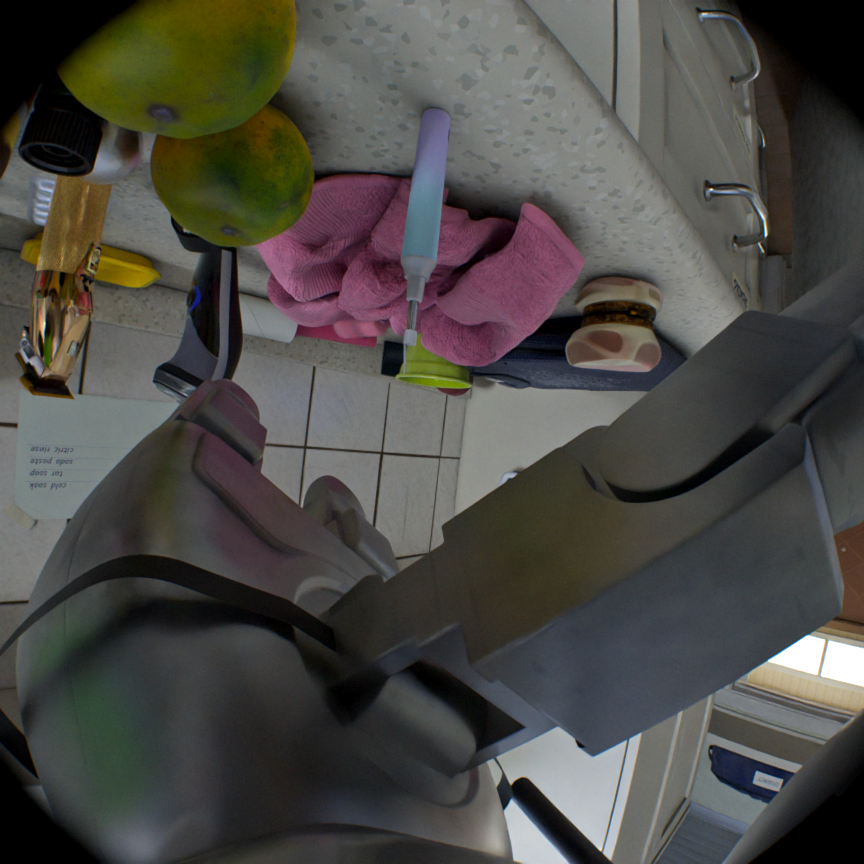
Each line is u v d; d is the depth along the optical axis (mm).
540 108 197
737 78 488
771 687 3363
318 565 74
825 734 1700
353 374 781
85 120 161
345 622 58
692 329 505
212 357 391
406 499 906
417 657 50
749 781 1703
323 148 246
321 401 751
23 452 472
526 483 55
